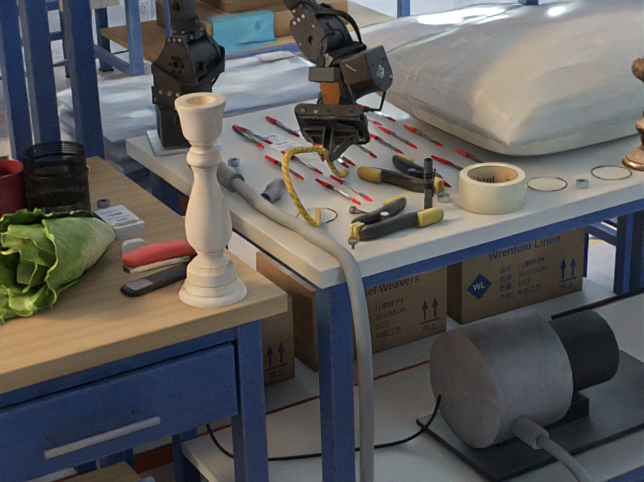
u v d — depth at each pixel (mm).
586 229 3765
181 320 1982
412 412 2910
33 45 2507
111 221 2265
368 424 2136
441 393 2780
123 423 2006
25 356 1898
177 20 2477
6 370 1864
